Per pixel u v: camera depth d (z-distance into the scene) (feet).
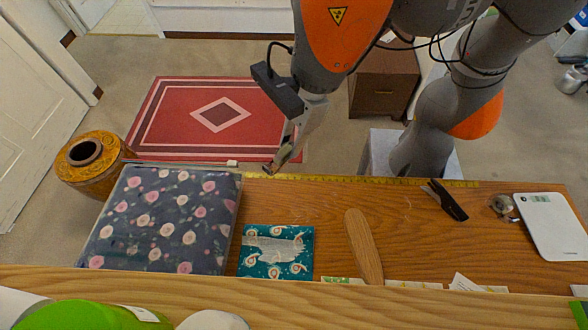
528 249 2.635
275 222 2.829
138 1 11.301
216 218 2.474
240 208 2.922
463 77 2.223
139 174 2.743
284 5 8.502
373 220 2.823
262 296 1.094
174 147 7.041
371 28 1.216
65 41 9.517
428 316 1.046
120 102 8.015
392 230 2.761
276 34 9.411
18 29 5.942
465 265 2.563
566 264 2.553
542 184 3.022
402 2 1.410
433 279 2.500
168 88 8.294
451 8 1.312
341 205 2.922
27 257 5.561
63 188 6.441
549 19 1.505
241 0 8.446
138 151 6.989
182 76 8.594
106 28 10.214
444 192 2.732
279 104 1.394
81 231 5.848
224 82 8.404
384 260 2.600
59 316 0.713
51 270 1.163
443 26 1.402
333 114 7.610
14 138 5.904
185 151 6.964
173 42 9.649
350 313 1.055
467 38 1.932
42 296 1.027
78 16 9.659
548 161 6.635
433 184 2.795
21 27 5.896
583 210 5.924
